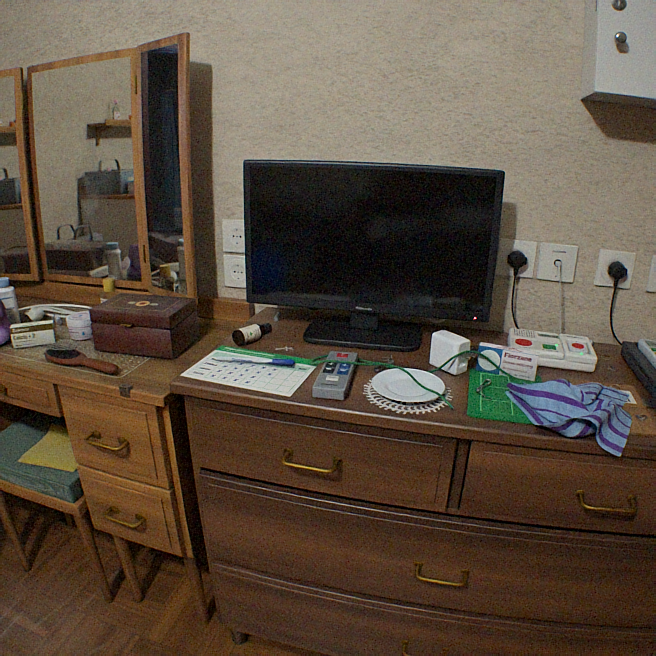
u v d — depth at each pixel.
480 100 0.969
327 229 0.986
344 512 0.842
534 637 0.845
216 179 1.168
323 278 1.022
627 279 1.004
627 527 0.723
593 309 1.052
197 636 1.142
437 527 0.809
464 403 0.792
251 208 0.998
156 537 1.016
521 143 0.978
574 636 0.823
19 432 1.218
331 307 1.041
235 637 1.116
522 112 0.956
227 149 1.137
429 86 0.985
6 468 1.081
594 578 0.768
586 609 0.795
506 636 0.860
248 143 1.120
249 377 0.859
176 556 1.406
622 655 0.815
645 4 0.714
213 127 1.126
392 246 0.975
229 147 1.134
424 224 0.949
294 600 0.958
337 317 1.132
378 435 0.775
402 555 0.845
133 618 1.171
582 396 0.753
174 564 1.374
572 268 1.027
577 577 0.775
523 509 0.754
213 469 0.909
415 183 0.926
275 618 0.996
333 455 0.805
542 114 0.947
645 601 0.760
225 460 0.868
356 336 1.025
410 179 0.925
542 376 0.891
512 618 0.859
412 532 0.821
